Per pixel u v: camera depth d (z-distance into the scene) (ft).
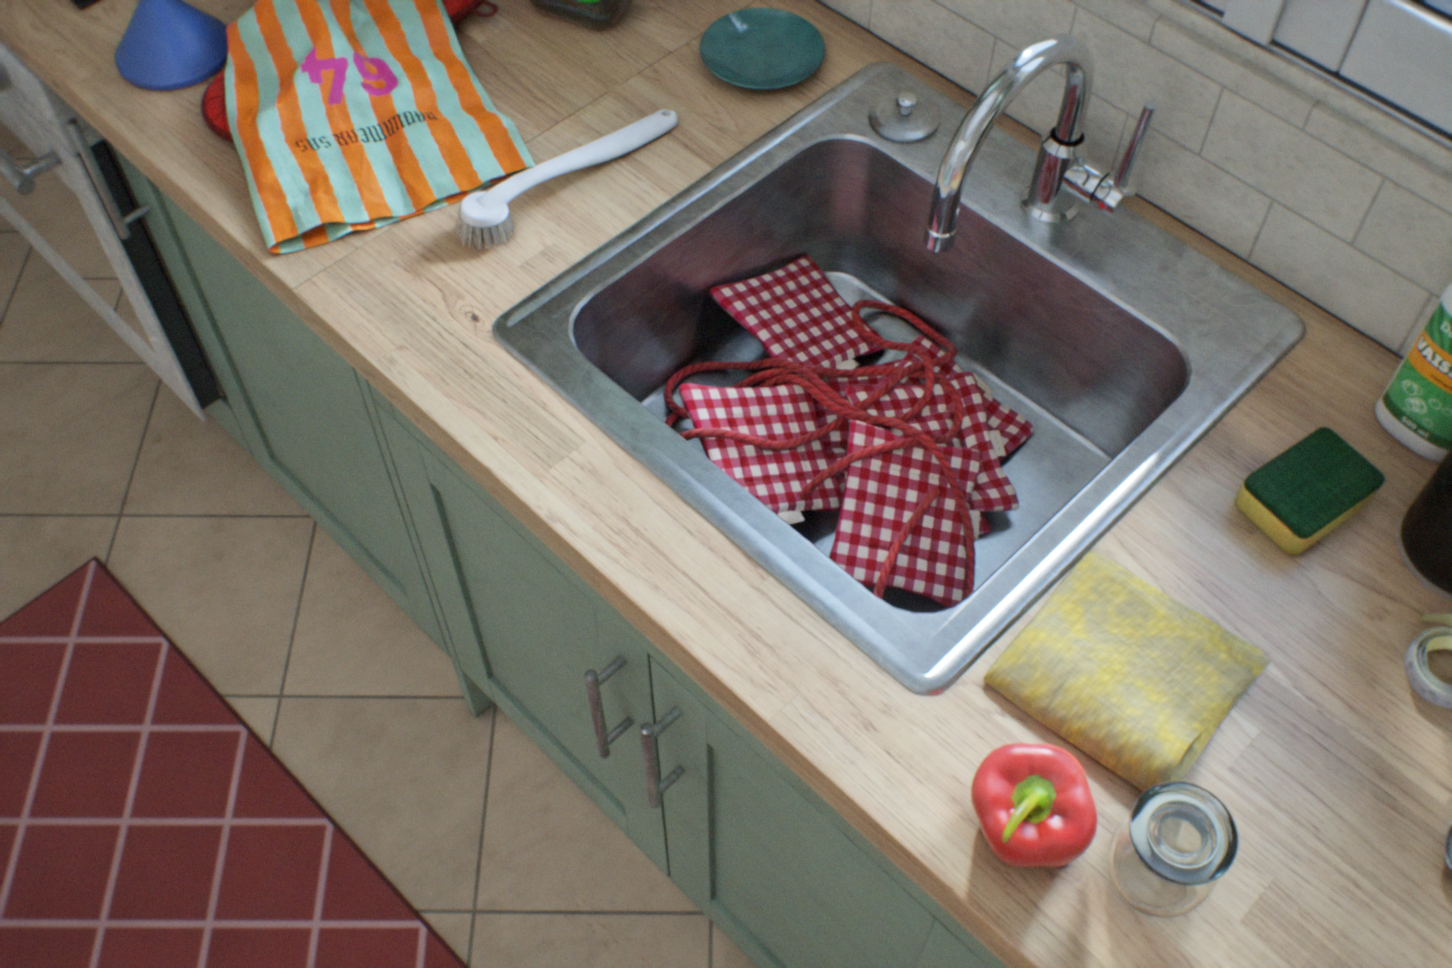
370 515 5.741
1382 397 3.716
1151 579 3.479
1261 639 3.383
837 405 4.166
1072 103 3.855
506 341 3.897
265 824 6.211
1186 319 3.956
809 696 3.295
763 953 5.193
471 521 4.678
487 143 4.308
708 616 3.417
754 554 3.507
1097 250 4.107
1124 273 4.055
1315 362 3.878
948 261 4.425
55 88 4.680
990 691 3.303
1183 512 3.592
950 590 4.046
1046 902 3.017
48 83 4.711
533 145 4.368
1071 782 2.930
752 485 4.029
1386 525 3.571
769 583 3.470
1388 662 3.347
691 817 4.774
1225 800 3.149
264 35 4.398
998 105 3.485
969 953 3.580
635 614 3.486
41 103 4.940
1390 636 3.388
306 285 4.032
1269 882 3.041
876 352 4.621
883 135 4.376
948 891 3.052
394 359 3.875
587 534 3.550
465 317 3.963
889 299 4.737
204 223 4.291
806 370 4.230
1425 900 3.017
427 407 3.780
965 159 3.535
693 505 3.596
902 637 3.376
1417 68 3.403
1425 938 2.970
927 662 3.338
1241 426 3.750
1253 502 3.530
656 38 4.666
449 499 4.617
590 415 3.753
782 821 4.150
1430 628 3.400
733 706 3.360
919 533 4.042
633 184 4.269
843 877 4.046
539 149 4.357
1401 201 3.593
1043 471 4.350
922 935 3.764
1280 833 3.105
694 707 4.026
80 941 5.910
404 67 4.421
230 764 6.373
